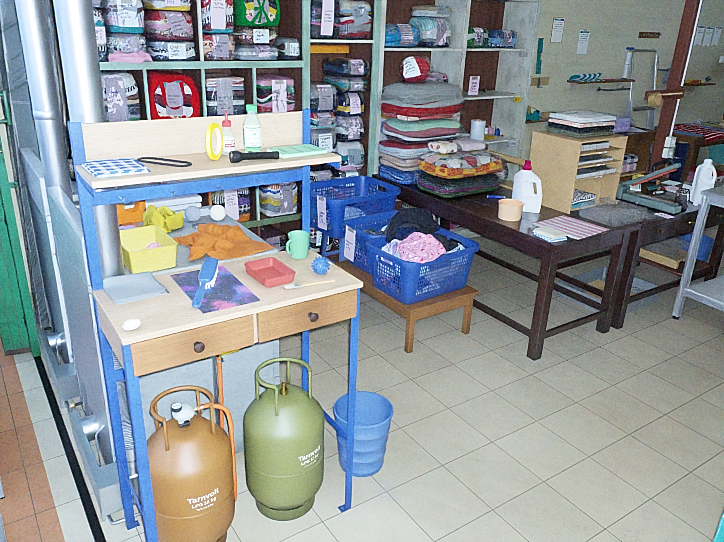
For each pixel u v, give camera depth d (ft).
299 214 14.051
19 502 7.701
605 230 11.141
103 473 7.346
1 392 9.847
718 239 14.115
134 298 5.976
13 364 10.619
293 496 7.322
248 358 8.143
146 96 11.312
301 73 12.996
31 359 10.789
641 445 9.208
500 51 17.334
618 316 12.595
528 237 10.809
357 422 8.774
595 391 10.516
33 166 9.111
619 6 19.671
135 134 5.917
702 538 7.572
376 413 8.673
